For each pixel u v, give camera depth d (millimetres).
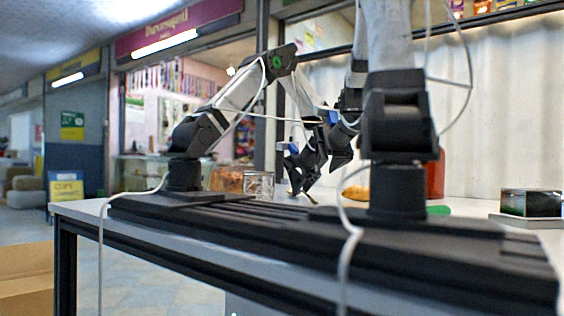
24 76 5939
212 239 417
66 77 4913
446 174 1111
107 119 4074
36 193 5059
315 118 876
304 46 2862
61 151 5827
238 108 649
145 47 3486
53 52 4525
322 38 3133
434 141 337
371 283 286
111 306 1792
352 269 297
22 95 6366
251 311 781
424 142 343
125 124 4224
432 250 248
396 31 379
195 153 554
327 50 1349
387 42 376
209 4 2821
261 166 2458
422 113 341
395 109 348
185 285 2110
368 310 276
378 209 336
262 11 2440
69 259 760
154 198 531
